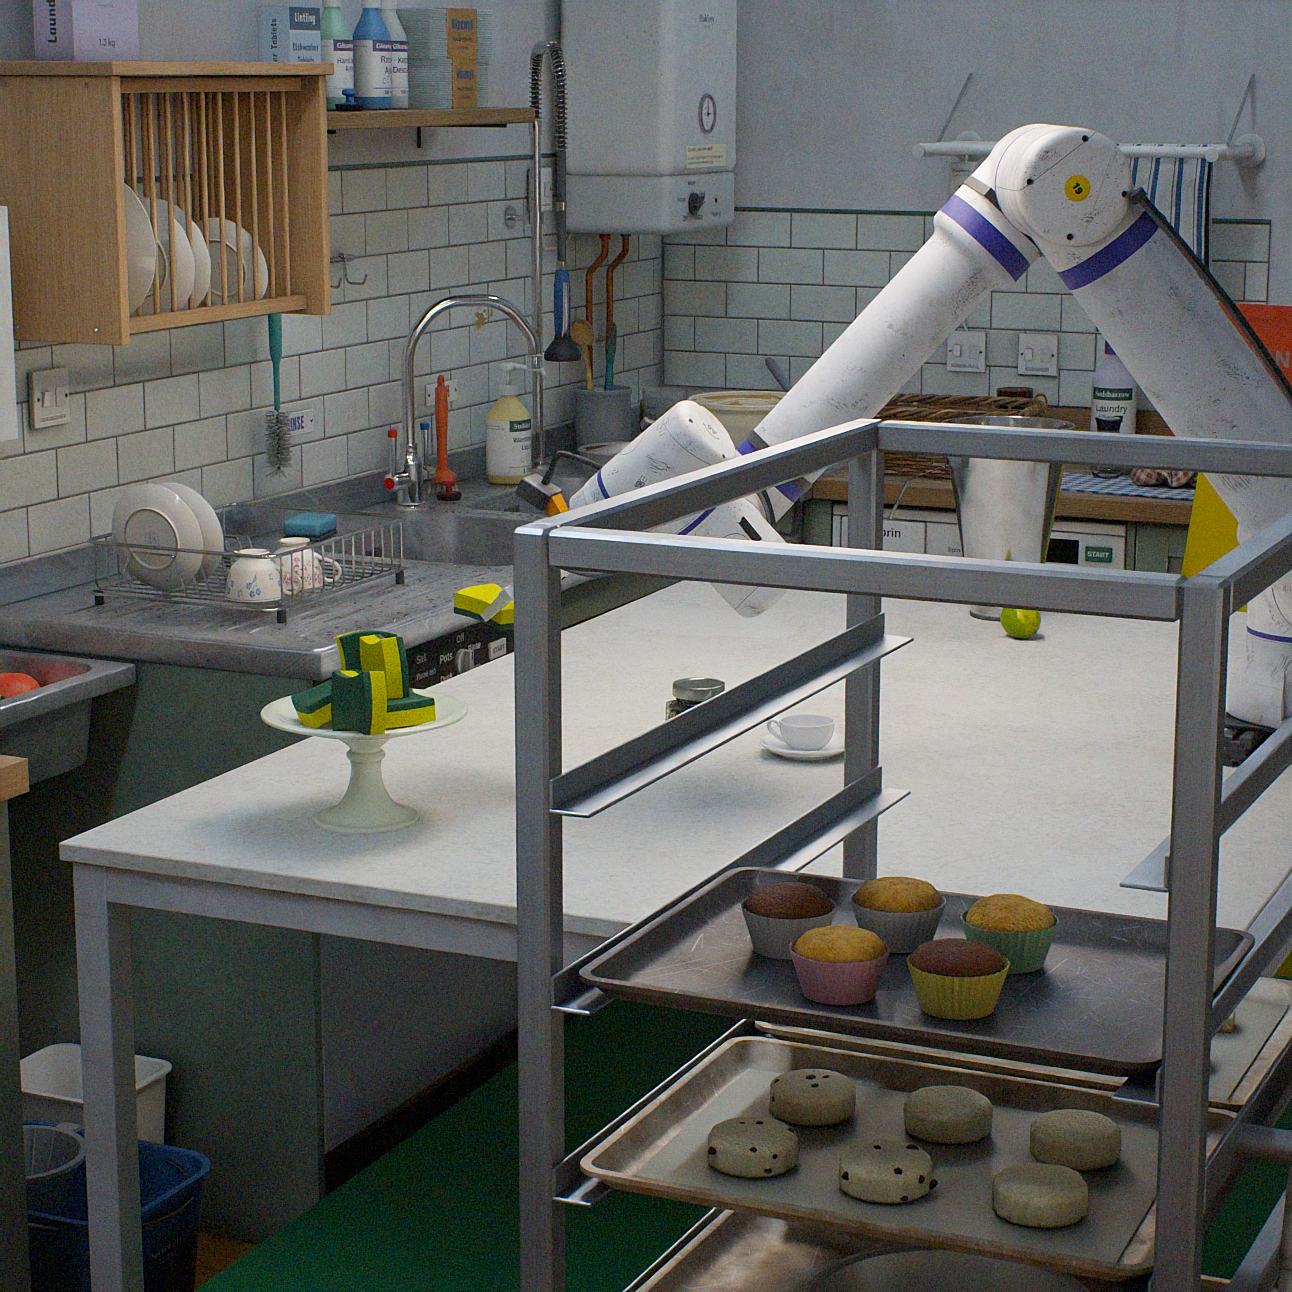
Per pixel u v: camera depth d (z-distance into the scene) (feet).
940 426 7.438
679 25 17.954
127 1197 10.427
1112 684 12.770
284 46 14.650
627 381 19.756
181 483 14.781
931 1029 5.645
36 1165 12.317
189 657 12.694
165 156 14.445
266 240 14.543
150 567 13.291
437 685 12.730
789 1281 6.636
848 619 7.648
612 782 6.093
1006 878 9.702
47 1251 11.562
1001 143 10.805
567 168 18.337
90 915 10.177
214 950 12.958
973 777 11.087
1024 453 7.341
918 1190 5.981
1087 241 10.242
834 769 11.211
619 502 6.118
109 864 10.056
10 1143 10.755
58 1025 13.451
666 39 17.878
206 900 9.946
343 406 16.229
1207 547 15.583
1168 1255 5.441
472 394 17.660
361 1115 13.264
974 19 18.798
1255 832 10.292
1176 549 16.849
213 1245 13.158
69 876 13.251
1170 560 16.905
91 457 14.030
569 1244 11.347
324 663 12.406
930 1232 5.723
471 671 13.027
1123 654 13.426
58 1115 12.692
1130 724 11.989
